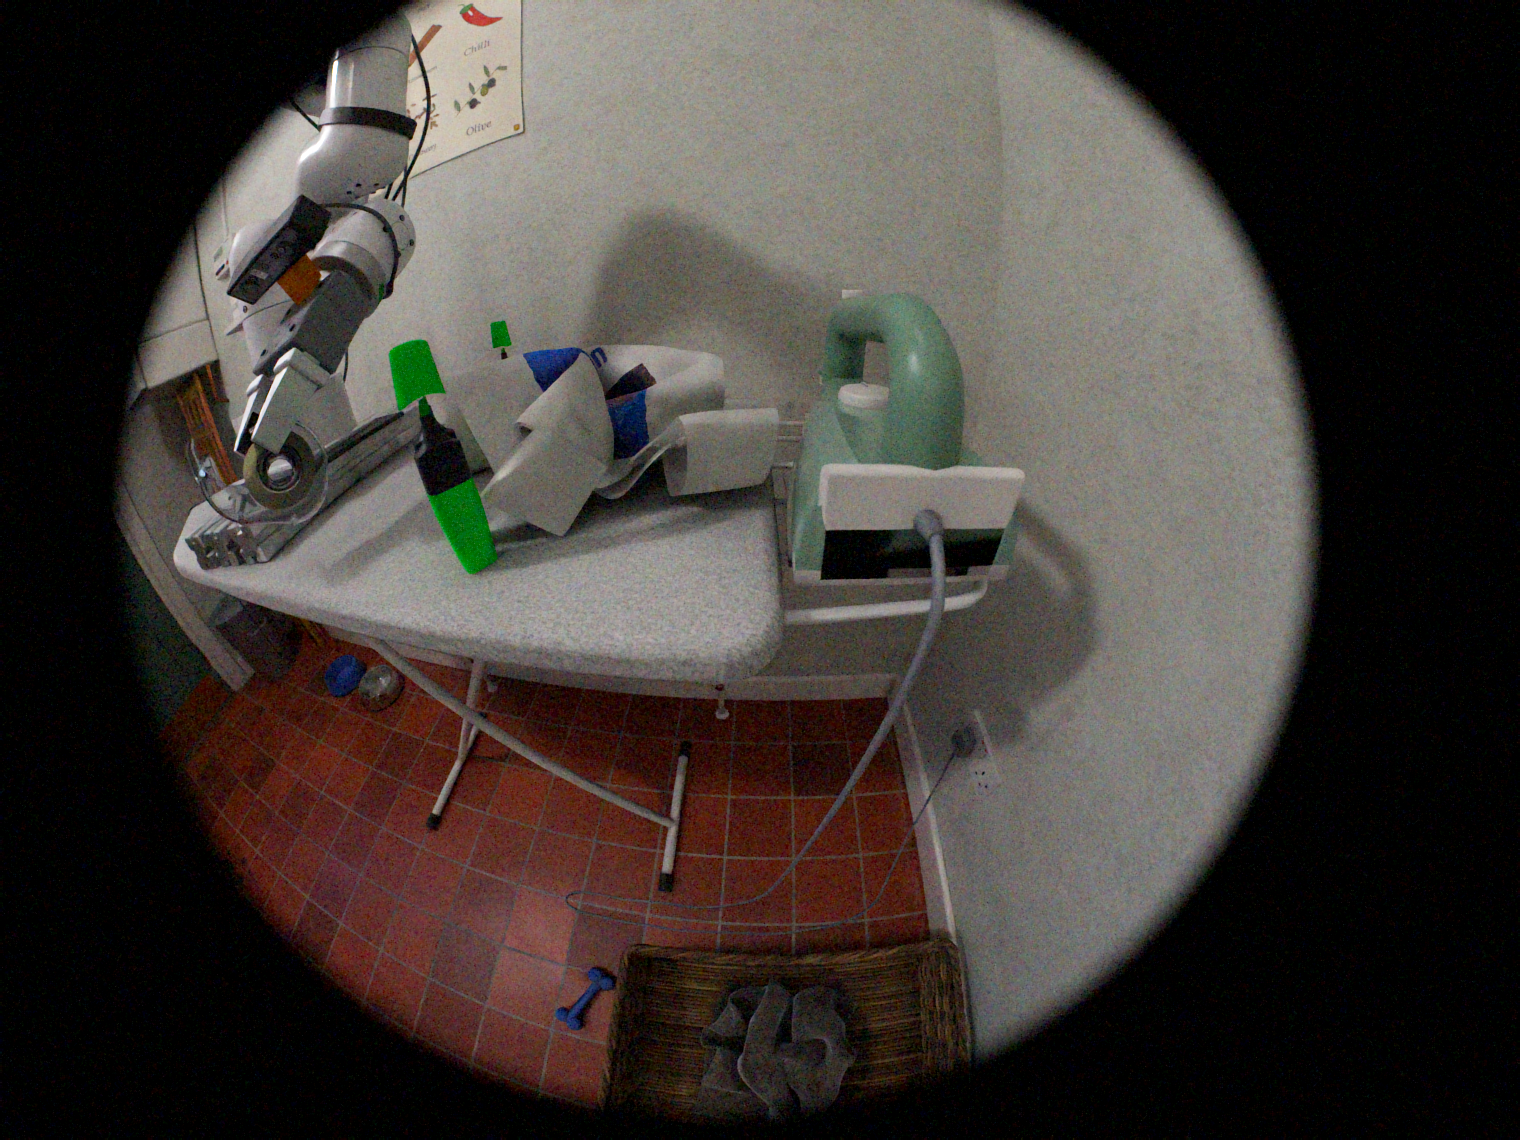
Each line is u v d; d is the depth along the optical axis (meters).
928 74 0.315
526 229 0.500
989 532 0.167
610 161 0.442
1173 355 0.206
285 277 0.159
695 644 0.158
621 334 0.594
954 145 0.376
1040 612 0.443
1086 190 0.246
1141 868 0.167
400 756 0.858
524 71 0.342
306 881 0.456
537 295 0.561
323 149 0.144
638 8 0.287
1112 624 0.306
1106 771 0.266
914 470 0.156
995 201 0.411
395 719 0.964
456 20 0.256
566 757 0.922
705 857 0.705
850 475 0.159
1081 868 0.245
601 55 0.337
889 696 1.005
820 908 0.586
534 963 0.471
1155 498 0.252
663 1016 0.399
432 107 0.356
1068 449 0.387
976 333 0.534
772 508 0.249
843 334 0.272
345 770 0.775
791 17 0.290
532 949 0.497
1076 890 0.236
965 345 0.547
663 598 0.180
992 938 0.336
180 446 0.688
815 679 0.999
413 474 0.340
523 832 0.733
